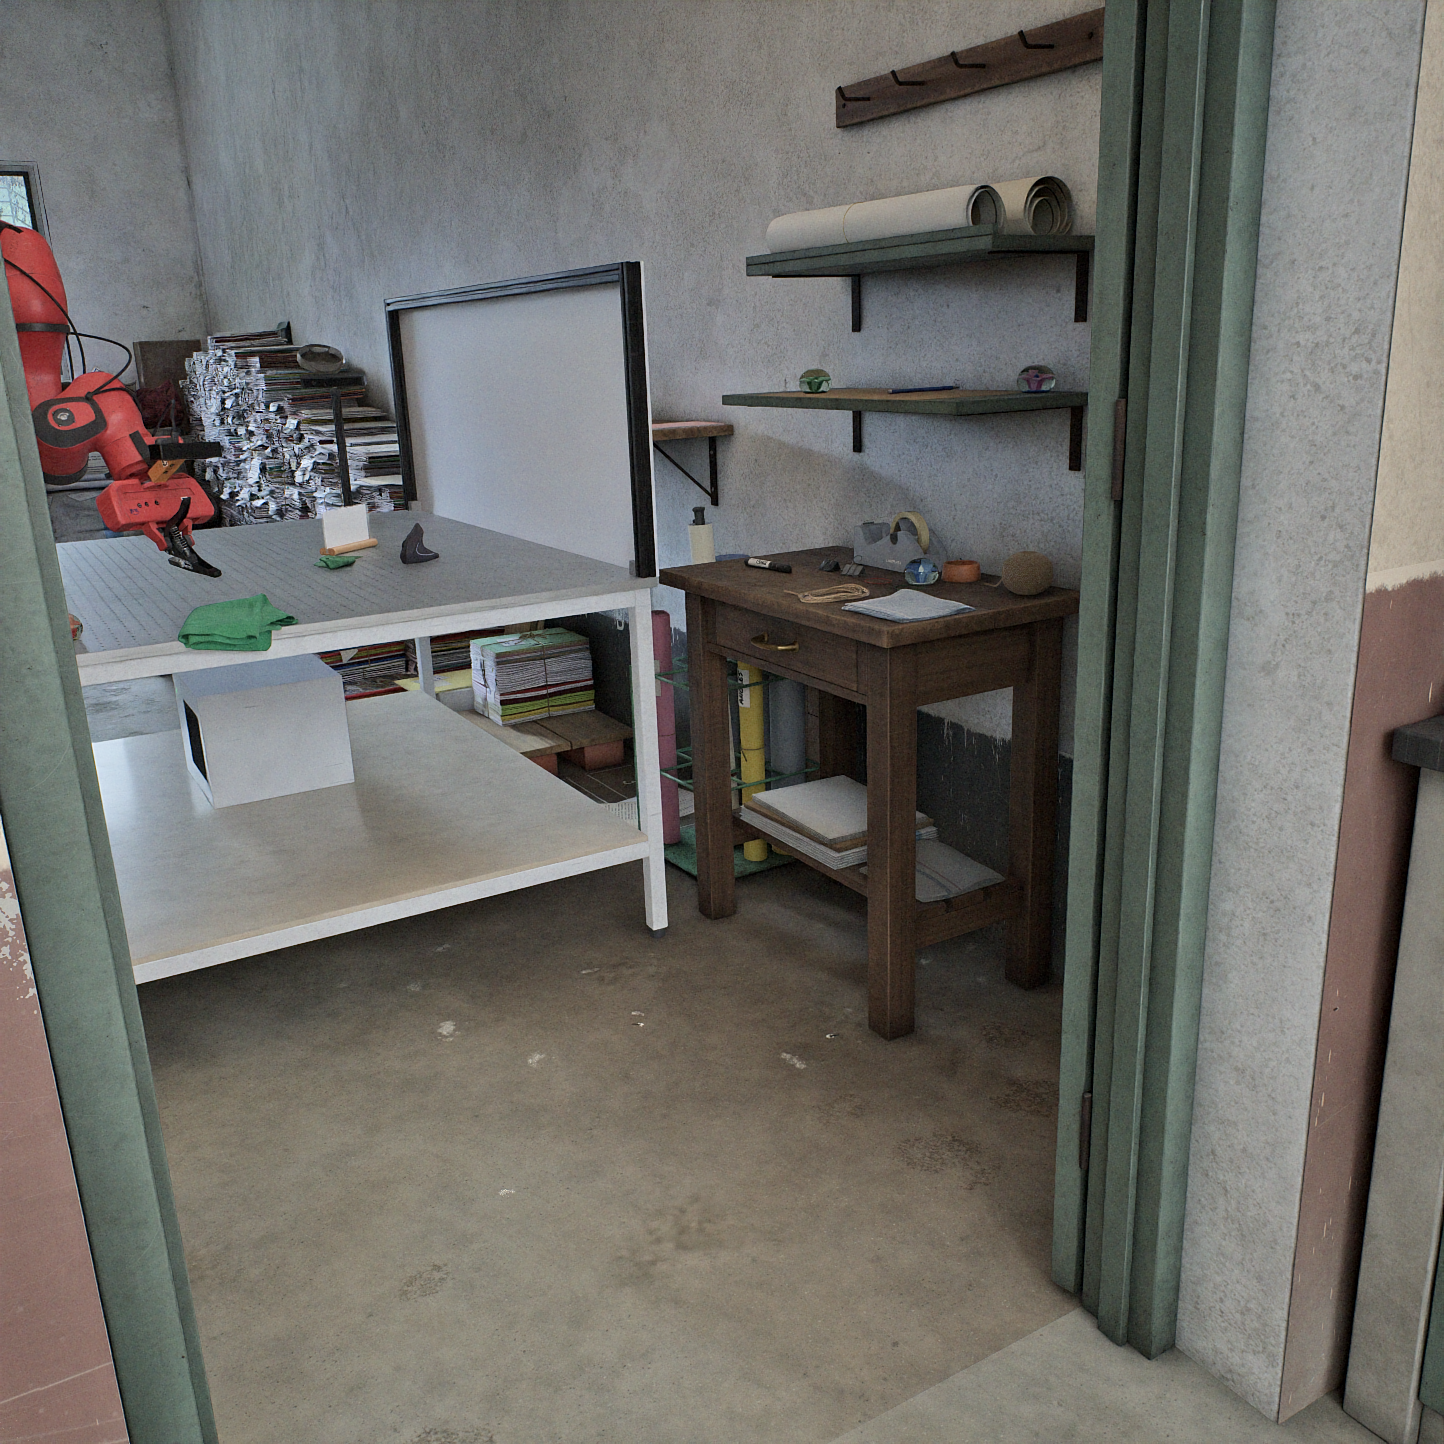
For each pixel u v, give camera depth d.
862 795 2.656
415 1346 1.602
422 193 4.617
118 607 2.365
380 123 4.864
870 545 2.531
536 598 2.357
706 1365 1.555
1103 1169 1.546
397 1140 2.023
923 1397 1.497
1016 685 2.241
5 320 0.744
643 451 2.406
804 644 2.279
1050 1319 1.608
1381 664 1.215
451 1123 2.062
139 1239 0.870
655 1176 1.912
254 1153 2.004
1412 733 1.211
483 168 4.117
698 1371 1.547
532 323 2.765
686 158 3.081
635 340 2.349
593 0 3.329
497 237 4.118
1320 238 1.154
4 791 0.767
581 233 3.615
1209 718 1.323
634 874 3.006
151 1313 0.886
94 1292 0.719
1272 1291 1.414
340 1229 1.822
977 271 2.320
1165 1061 1.429
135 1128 0.852
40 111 7.518
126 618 2.260
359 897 2.361
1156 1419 1.455
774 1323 1.618
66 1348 0.718
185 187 7.985
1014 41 2.129
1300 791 1.272
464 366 3.157
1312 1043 1.313
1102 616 1.389
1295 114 1.154
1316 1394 1.471
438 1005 2.436
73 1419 0.729
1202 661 1.298
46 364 2.238
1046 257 2.175
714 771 2.663
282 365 5.842
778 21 2.686
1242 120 1.159
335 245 5.626
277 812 2.819
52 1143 0.689
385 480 4.536
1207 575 1.272
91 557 2.992
